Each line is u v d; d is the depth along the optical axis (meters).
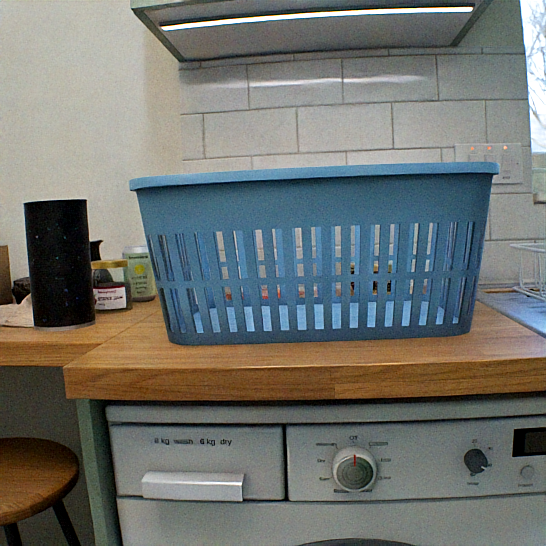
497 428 0.582
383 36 1.004
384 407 0.596
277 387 0.557
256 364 0.566
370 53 1.076
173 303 0.663
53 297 0.787
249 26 0.930
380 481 0.603
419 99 1.077
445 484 0.596
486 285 1.052
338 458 0.589
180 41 0.990
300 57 1.093
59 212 0.778
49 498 0.785
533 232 1.083
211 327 0.662
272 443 0.612
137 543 0.652
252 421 0.613
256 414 0.611
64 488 0.818
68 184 1.187
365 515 0.615
